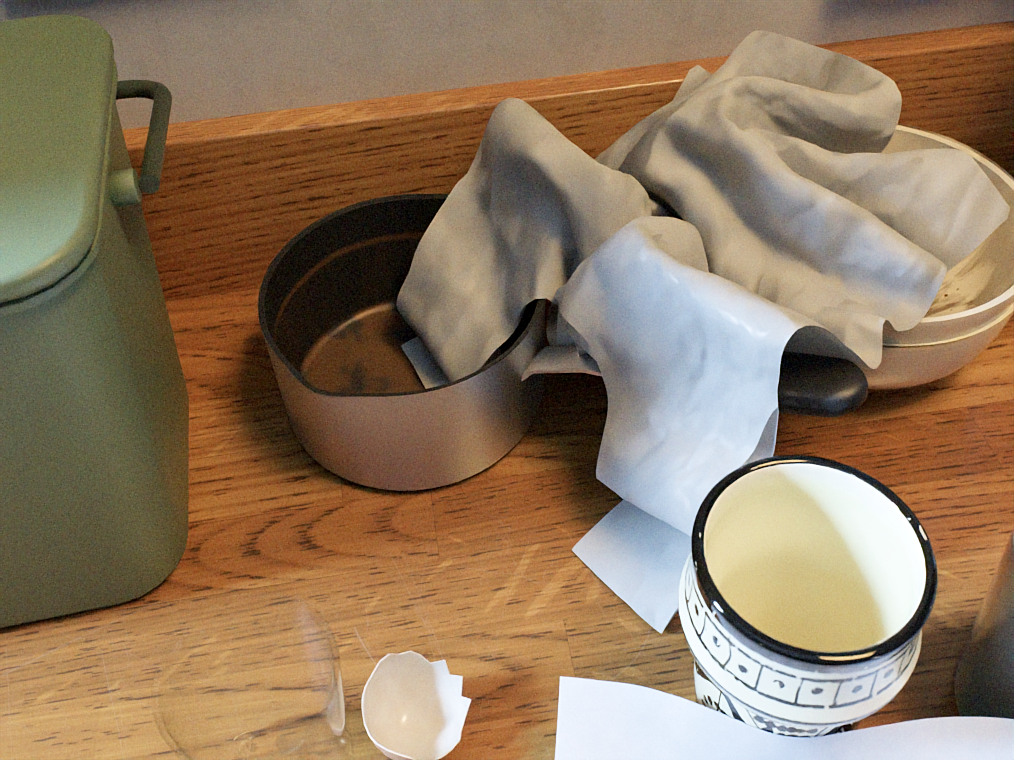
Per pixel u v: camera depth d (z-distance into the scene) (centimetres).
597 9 56.5
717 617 34.6
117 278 41.3
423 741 43.6
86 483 42.2
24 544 43.9
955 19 60.3
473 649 46.6
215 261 61.4
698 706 38.9
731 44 59.2
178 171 57.0
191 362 59.2
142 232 48.5
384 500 52.2
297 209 59.8
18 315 35.7
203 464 54.2
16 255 34.7
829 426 54.3
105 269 39.2
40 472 41.1
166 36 53.8
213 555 50.4
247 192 58.6
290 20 54.3
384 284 60.2
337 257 57.5
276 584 49.2
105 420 40.9
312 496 52.6
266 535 51.1
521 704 44.8
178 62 54.8
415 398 47.3
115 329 40.1
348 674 46.0
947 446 53.2
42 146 38.8
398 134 57.6
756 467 38.0
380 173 59.1
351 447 50.0
